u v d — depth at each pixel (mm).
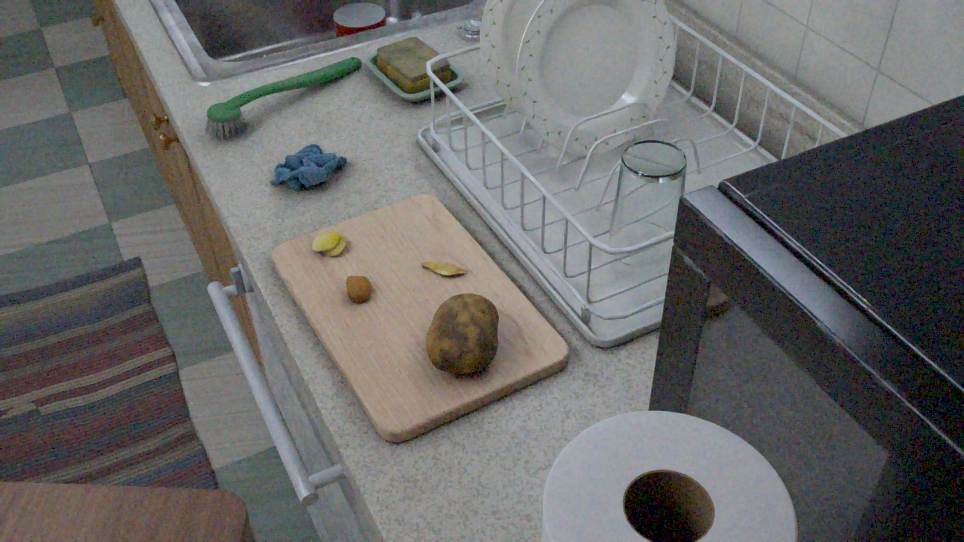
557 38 1067
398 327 942
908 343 540
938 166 660
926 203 631
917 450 514
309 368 926
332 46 1382
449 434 863
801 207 630
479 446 853
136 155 2791
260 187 1142
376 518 800
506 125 1220
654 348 936
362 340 930
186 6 1640
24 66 3183
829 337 550
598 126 1122
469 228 1078
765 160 1144
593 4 1070
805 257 597
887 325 551
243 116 1257
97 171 2736
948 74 915
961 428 496
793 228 615
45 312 2305
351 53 1374
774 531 464
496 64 1120
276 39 1751
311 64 1353
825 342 555
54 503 1246
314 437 1284
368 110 1262
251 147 1204
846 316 558
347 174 1158
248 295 1464
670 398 751
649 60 1121
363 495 818
